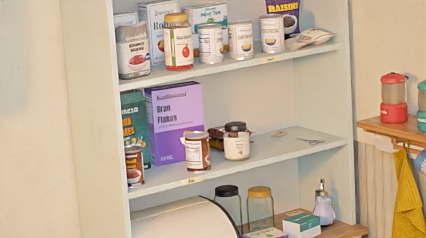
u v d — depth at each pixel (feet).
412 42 11.806
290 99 13.294
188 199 12.264
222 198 12.951
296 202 13.571
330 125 12.879
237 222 13.120
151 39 11.737
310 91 13.064
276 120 13.223
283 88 13.213
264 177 13.245
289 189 13.481
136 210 12.329
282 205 13.457
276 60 11.944
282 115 13.262
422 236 12.161
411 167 12.017
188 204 12.092
